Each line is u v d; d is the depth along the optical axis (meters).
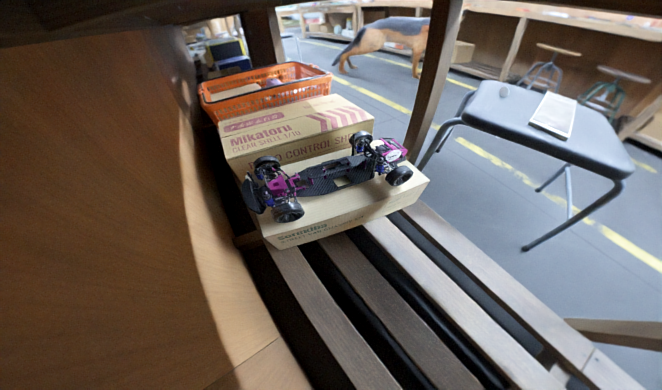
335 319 0.325
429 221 0.514
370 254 0.534
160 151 0.406
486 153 0.836
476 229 0.548
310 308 0.350
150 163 0.333
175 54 1.170
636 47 0.706
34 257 0.074
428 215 0.530
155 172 0.336
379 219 0.540
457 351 0.272
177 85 0.904
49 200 0.107
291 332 0.356
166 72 0.757
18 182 0.088
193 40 3.641
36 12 0.093
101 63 0.262
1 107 0.089
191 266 0.260
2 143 0.084
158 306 0.143
